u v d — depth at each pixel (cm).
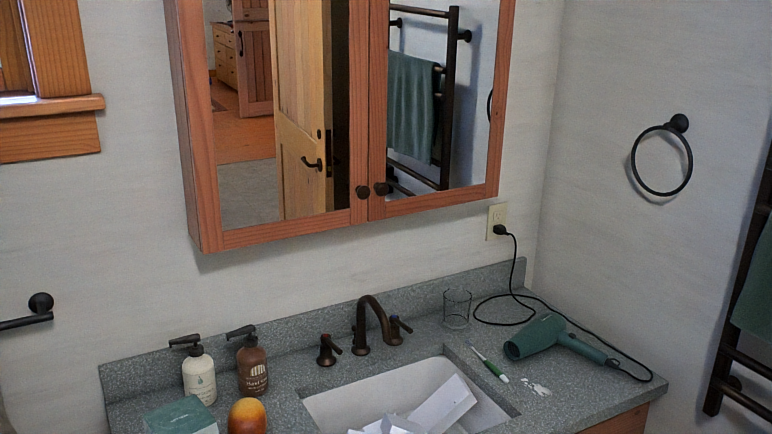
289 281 161.1
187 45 117.1
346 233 164.4
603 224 174.3
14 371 135.5
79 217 131.1
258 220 136.7
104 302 139.8
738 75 133.9
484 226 187.2
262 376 148.0
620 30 158.4
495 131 159.6
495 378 157.5
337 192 143.8
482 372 159.7
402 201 153.1
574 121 177.3
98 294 138.5
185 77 118.9
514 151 182.8
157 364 148.7
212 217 131.0
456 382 161.1
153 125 131.9
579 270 185.5
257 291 157.5
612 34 160.8
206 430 121.9
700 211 147.3
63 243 131.3
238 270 153.0
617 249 171.4
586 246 181.4
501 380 156.8
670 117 150.1
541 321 166.9
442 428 157.5
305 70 130.1
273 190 135.9
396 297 177.2
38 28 114.6
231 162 129.2
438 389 163.8
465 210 181.5
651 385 155.9
